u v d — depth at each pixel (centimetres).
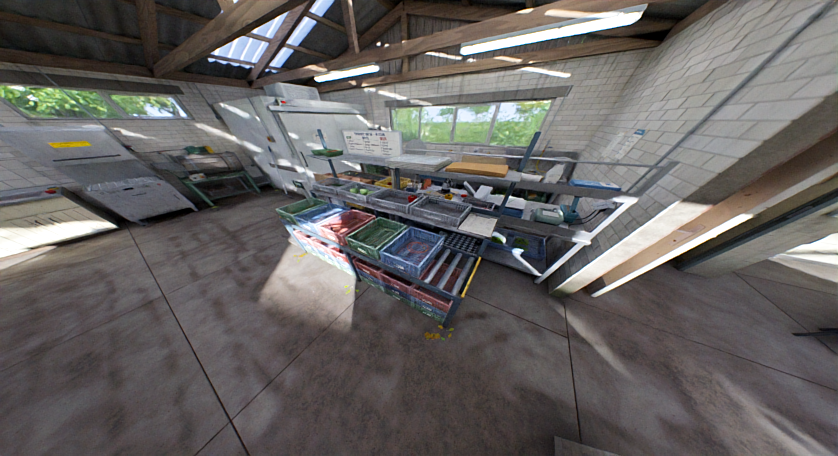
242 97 372.0
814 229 131.7
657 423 95.3
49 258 221.1
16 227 212.9
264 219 304.2
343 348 128.8
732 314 147.5
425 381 111.9
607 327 139.5
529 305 156.9
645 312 149.9
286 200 378.2
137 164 292.7
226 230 274.2
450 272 115.7
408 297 143.0
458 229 123.0
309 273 193.6
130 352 128.3
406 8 260.5
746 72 82.6
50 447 90.7
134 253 227.6
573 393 106.1
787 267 192.6
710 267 175.7
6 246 212.5
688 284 174.6
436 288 102.8
